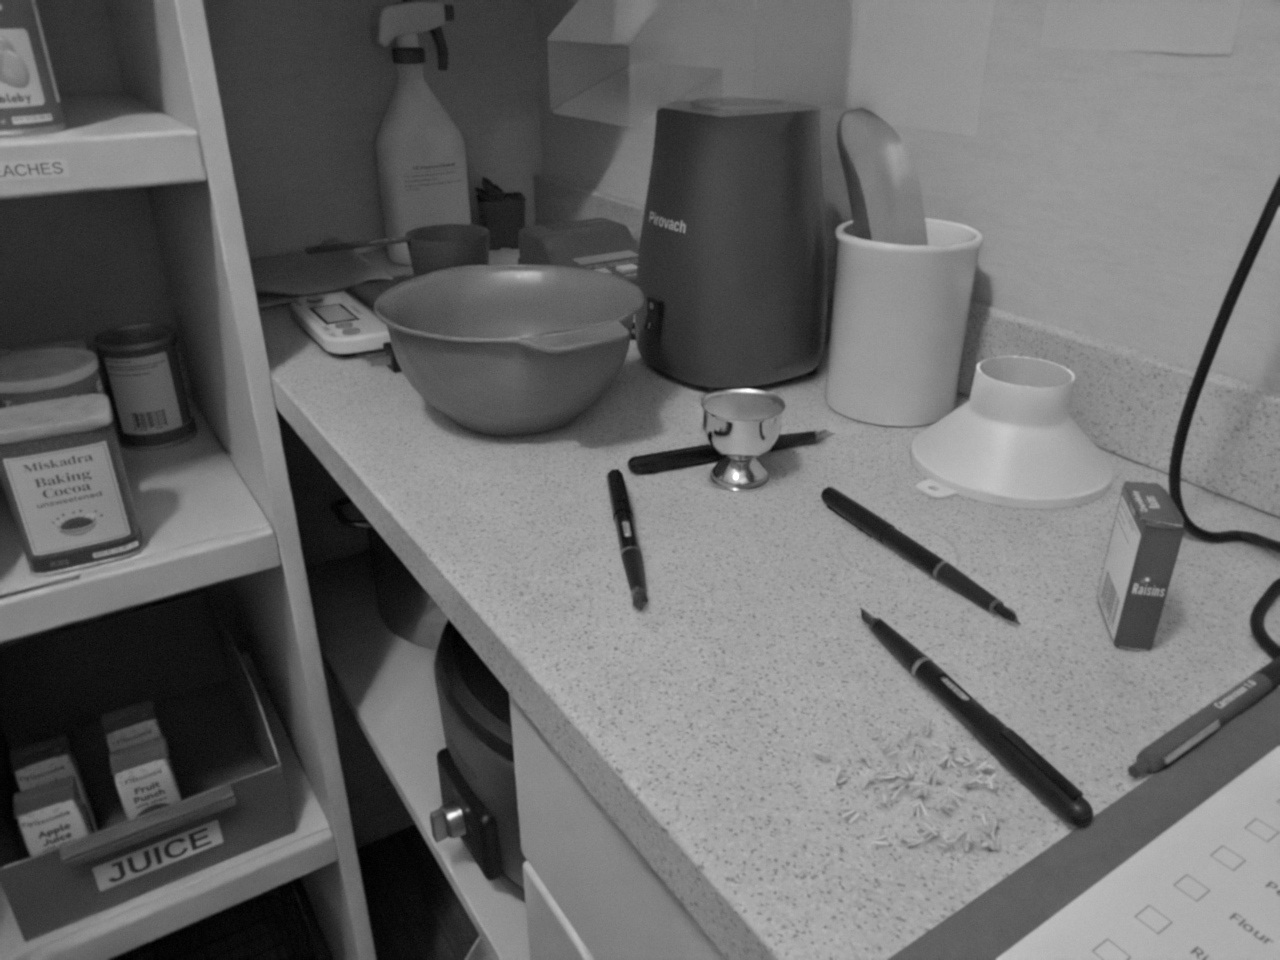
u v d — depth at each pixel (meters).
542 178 1.243
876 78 0.768
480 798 0.780
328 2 1.061
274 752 0.979
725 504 0.592
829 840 0.356
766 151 0.686
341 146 1.123
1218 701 0.412
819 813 0.368
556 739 0.439
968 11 0.684
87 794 1.057
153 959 1.334
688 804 0.372
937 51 0.713
